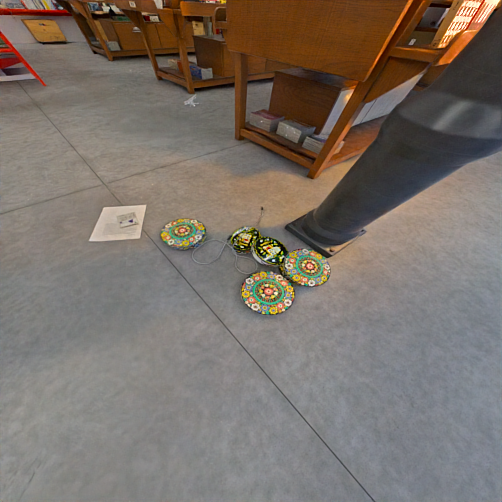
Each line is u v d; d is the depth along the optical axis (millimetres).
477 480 421
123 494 391
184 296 653
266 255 662
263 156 1258
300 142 1161
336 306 651
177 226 759
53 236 789
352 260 772
